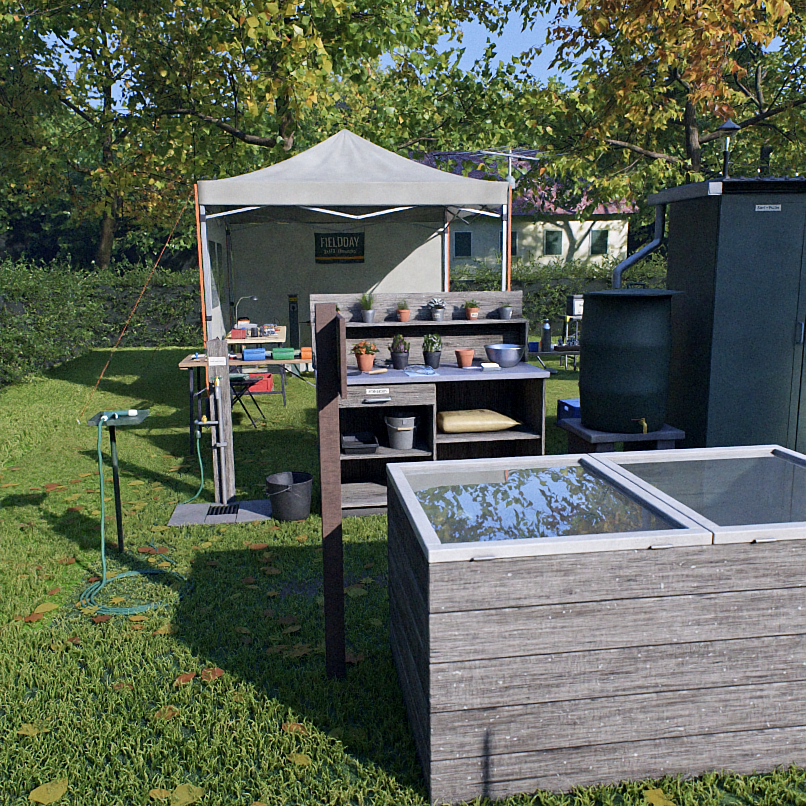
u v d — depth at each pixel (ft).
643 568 6.859
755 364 15.338
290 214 33.990
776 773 7.428
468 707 6.844
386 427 16.460
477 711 6.865
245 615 10.840
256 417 24.793
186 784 7.249
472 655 6.763
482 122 61.496
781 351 15.370
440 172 26.506
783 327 15.287
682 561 6.903
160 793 7.131
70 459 19.653
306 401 27.406
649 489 8.226
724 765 7.335
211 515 14.969
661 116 64.746
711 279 15.043
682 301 16.174
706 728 7.237
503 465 9.482
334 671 9.130
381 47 47.245
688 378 16.043
